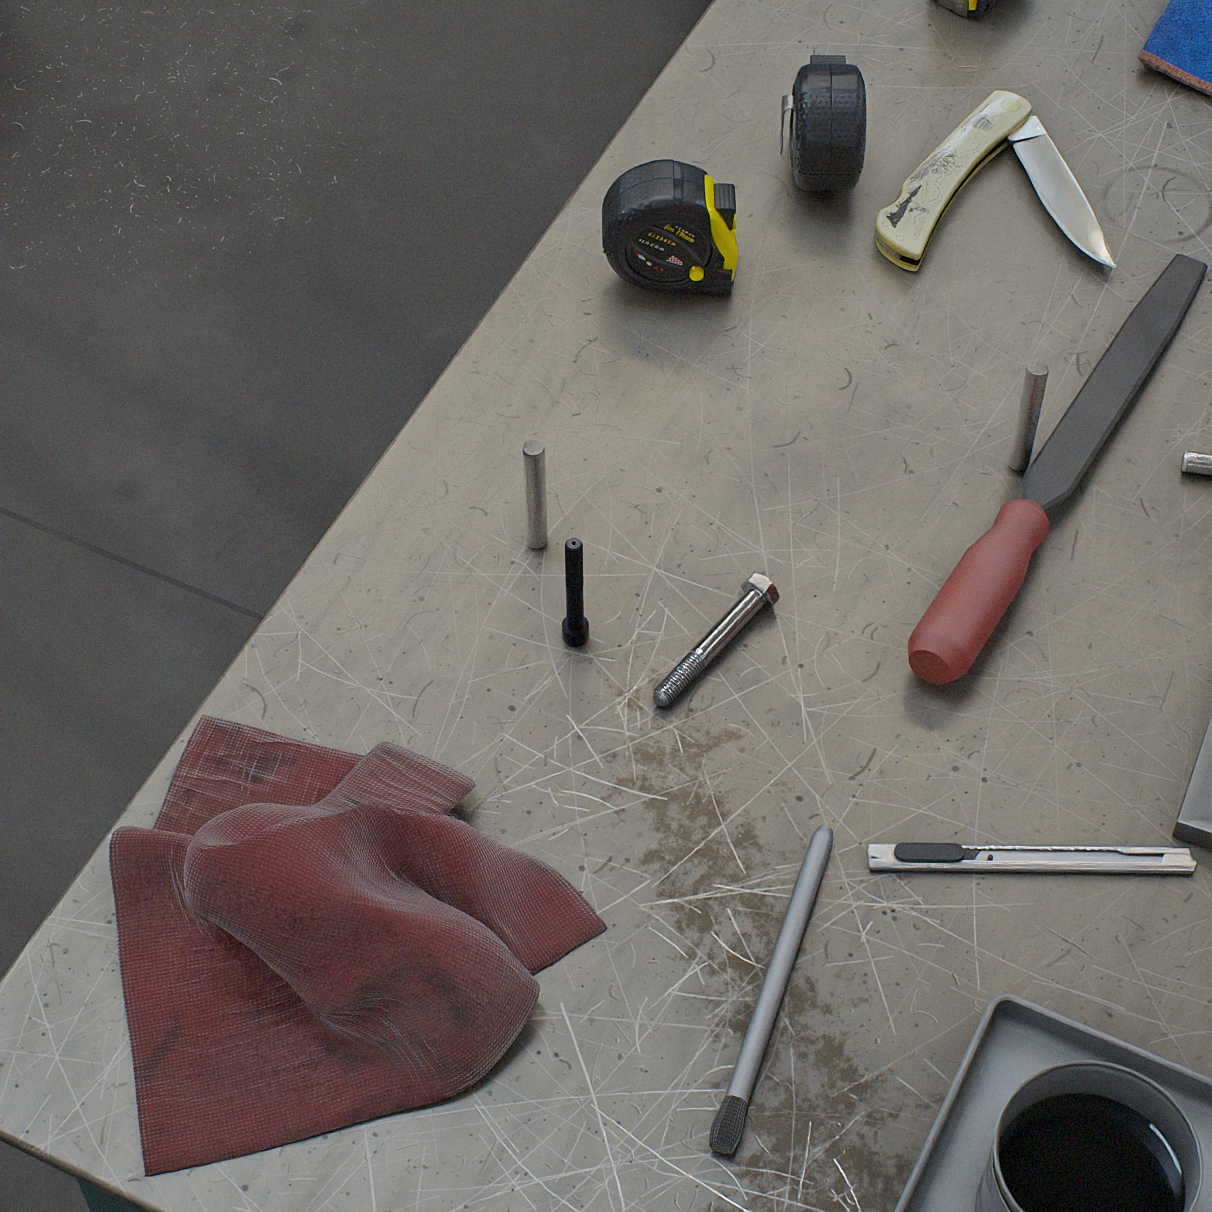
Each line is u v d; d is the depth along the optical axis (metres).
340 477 2.316
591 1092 0.951
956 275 1.218
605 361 1.184
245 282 2.473
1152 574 1.104
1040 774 1.039
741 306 1.206
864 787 1.035
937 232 1.236
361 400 2.376
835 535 1.118
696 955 0.987
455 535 1.119
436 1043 0.939
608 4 2.733
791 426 1.158
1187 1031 0.966
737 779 1.038
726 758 1.044
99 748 2.131
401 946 0.936
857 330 1.196
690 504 1.129
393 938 0.936
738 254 1.227
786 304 1.206
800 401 1.168
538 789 1.035
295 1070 0.954
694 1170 0.931
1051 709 1.059
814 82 1.208
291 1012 0.969
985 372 1.179
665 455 1.147
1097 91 1.300
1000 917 0.997
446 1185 0.928
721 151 1.273
